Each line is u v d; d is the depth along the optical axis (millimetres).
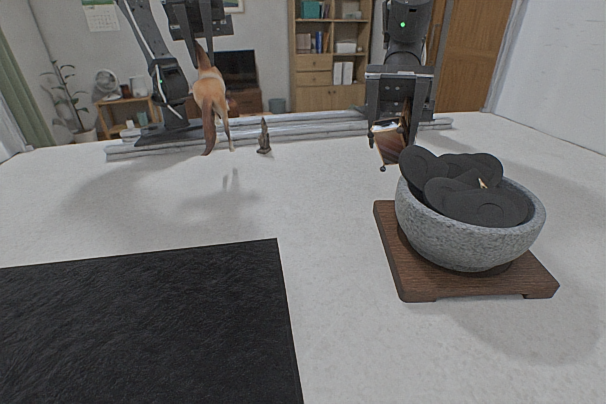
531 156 684
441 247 312
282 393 237
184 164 647
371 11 3239
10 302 312
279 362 261
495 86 990
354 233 431
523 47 876
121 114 3233
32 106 2099
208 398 233
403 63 420
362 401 234
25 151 746
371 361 265
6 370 245
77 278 347
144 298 322
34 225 451
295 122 873
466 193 352
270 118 849
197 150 718
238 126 840
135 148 681
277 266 368
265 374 251
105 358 260
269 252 391
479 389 238
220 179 581
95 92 3038
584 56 704
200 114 3127
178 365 257
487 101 1026
